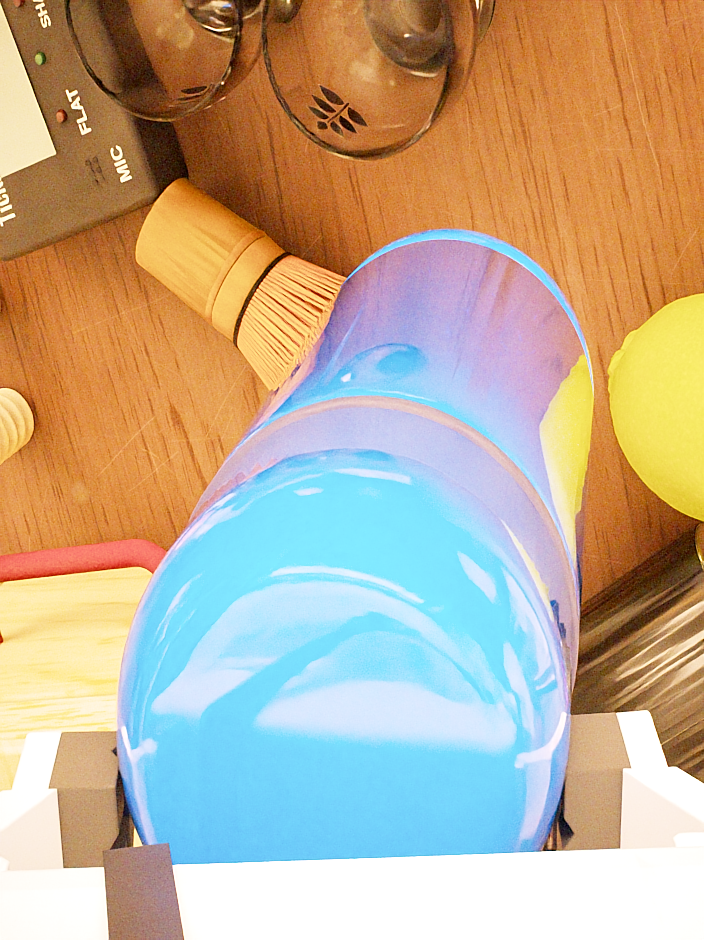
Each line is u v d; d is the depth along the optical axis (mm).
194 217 563
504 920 200
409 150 560
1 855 234
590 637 559
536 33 531
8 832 235
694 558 538
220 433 623
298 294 551
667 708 564
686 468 493
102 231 613
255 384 611
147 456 638
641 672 559
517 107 542
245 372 611
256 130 578
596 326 556
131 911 195
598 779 246
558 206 547
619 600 554
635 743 251
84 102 567
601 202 542
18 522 671
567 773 246
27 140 579
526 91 539
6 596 655
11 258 599
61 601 634
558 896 204
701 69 516
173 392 625
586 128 536
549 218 550
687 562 539
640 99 526
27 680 578
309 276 556
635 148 532
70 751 252
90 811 245
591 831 249
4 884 208
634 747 250
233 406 617
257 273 557
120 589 627
